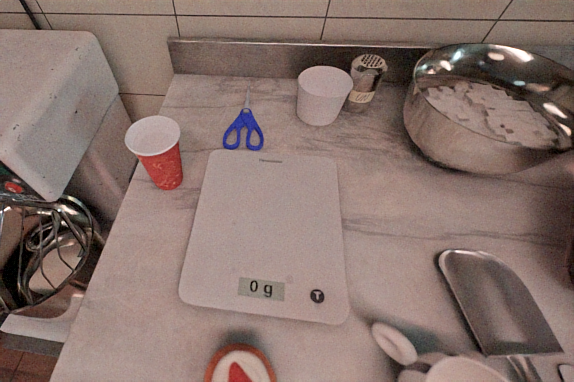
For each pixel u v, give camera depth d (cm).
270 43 56.7
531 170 46.0
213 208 43.1
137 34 61.3
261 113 57.0
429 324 34.4
